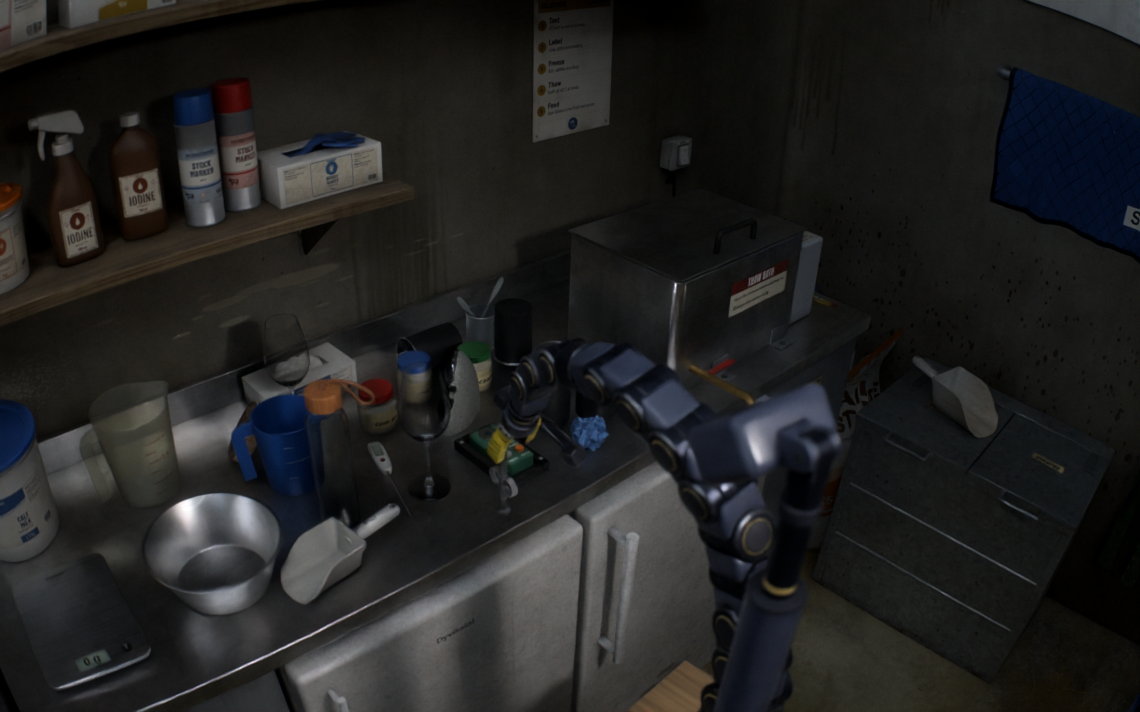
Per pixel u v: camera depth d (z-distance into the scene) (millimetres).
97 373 1335
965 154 2124
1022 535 1799
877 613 2225
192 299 1428
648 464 1493
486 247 1882
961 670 2018
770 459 588
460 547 1246
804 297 1906
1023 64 1898
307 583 1152
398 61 1544
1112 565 1940
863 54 2267
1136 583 1930
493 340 1773
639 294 1594
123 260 1129
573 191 2005
